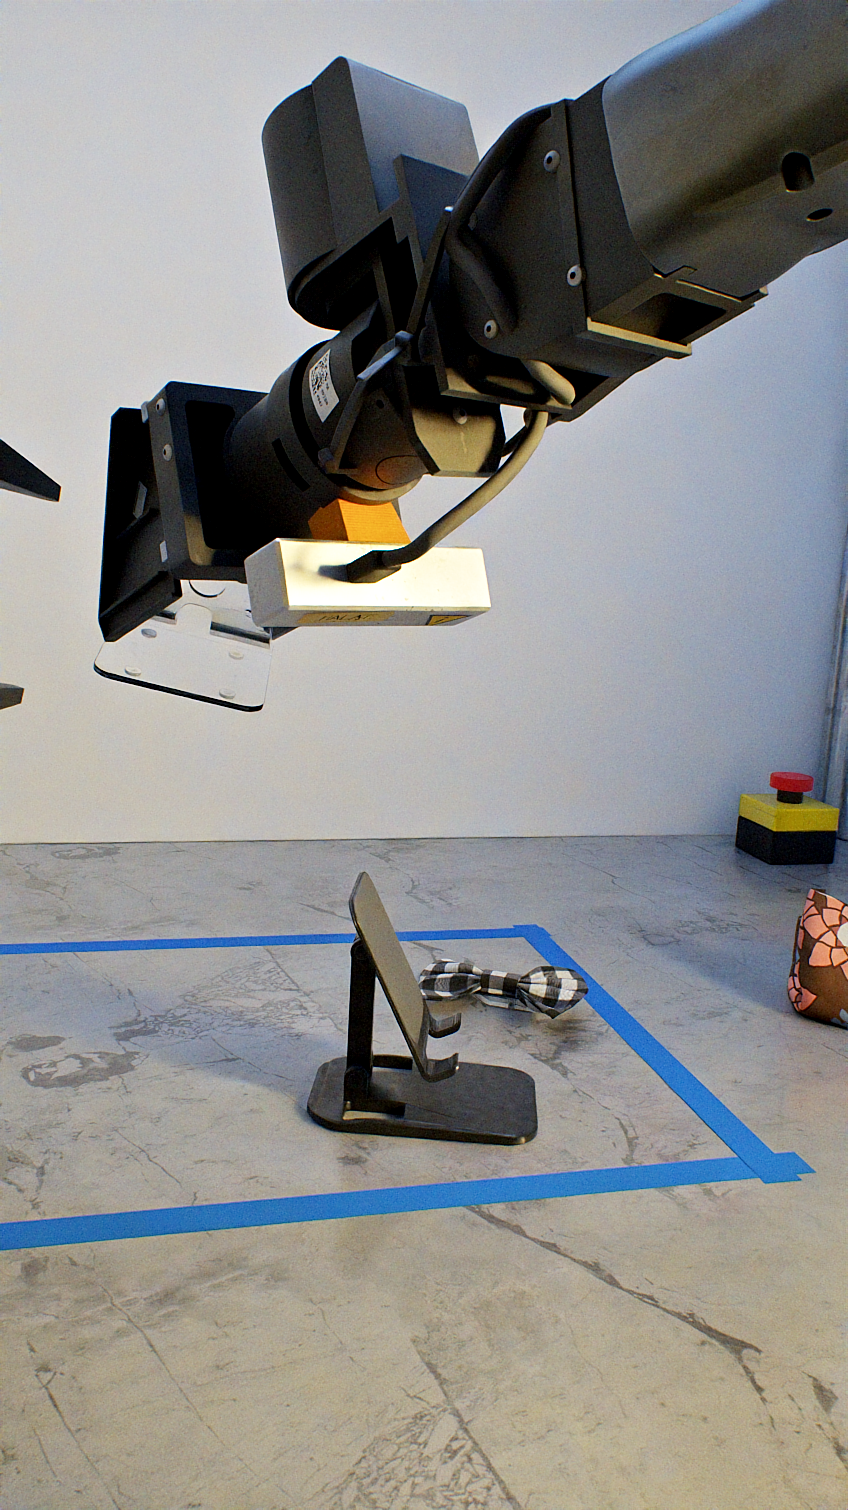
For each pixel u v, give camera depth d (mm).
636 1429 407
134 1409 404
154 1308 456
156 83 982
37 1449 384
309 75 1009
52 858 1034
